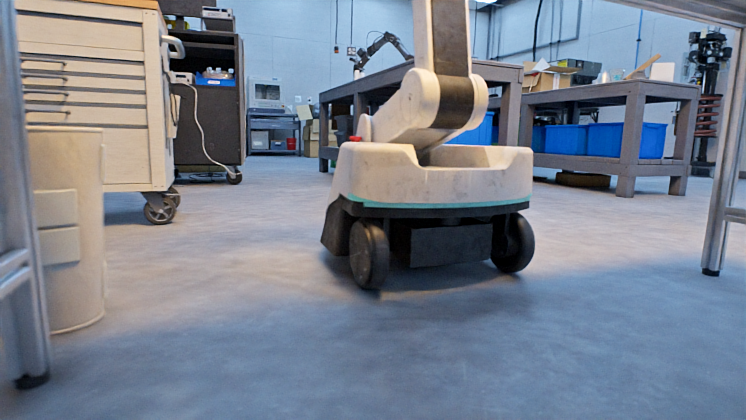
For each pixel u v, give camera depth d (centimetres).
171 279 110.6
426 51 107.5
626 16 681.6
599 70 683.6
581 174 383.8
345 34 879.4
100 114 158.0
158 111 164.0
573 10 779.7
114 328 81.9
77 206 77.3
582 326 88.6
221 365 70.0
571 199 290.9
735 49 116.4
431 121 107.9
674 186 330.6
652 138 330.1
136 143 164.3
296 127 798.3
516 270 119.0
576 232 182.8
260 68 824.2
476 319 90.9
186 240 151.6
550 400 62.7
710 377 69.7
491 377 68.6
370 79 312.0
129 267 119.4
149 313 89.3
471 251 113.5
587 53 755.2
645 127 325.4
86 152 77.6
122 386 63.2
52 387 62.3
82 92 154.6
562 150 380.7
